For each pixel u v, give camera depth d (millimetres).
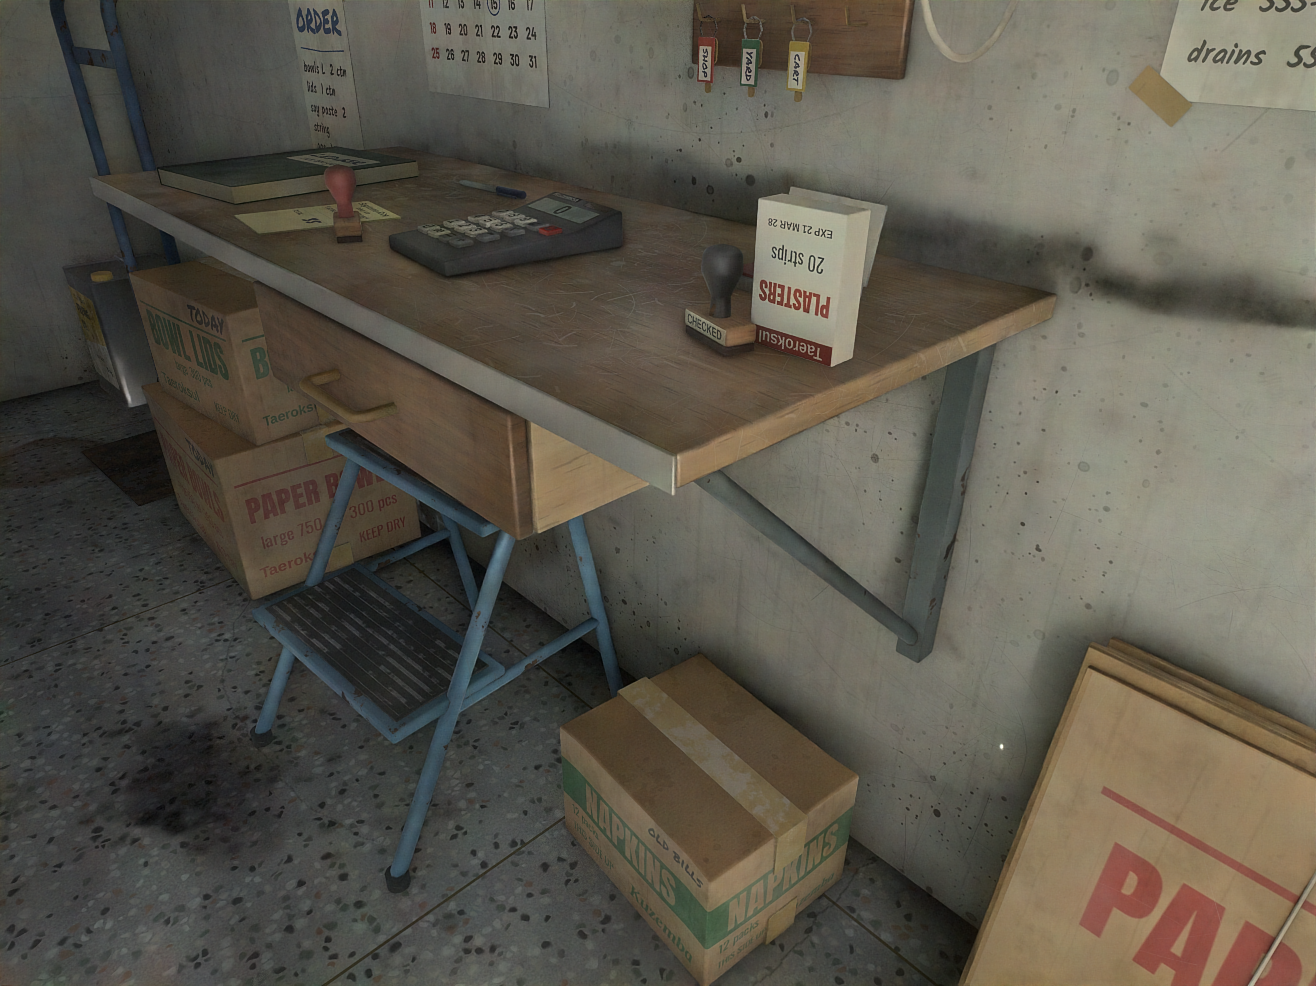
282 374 874
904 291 750
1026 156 735
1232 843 711
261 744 1329
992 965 884
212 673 1474
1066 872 814
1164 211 674
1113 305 724
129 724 1369
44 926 1071
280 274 792
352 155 1217
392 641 1183
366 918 1086
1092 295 734
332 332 748
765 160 930
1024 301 729
